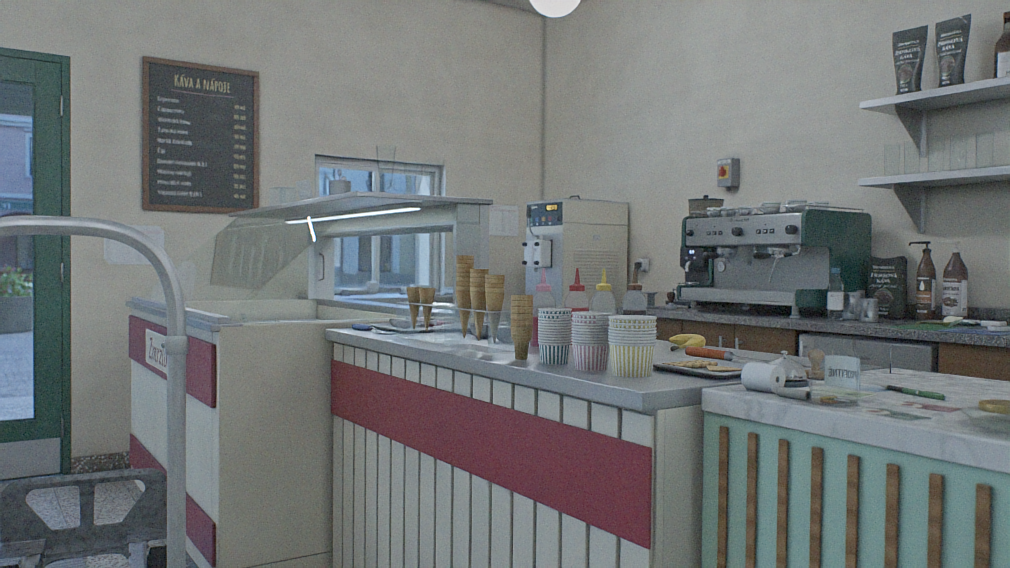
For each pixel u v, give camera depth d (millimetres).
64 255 4173
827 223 3458
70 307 4194
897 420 1165
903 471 1145
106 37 4253
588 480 1559
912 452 1126
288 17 4782
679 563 1465
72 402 4208
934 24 3464
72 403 4208
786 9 4090
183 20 4461
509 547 1802
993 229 3269
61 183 4182
